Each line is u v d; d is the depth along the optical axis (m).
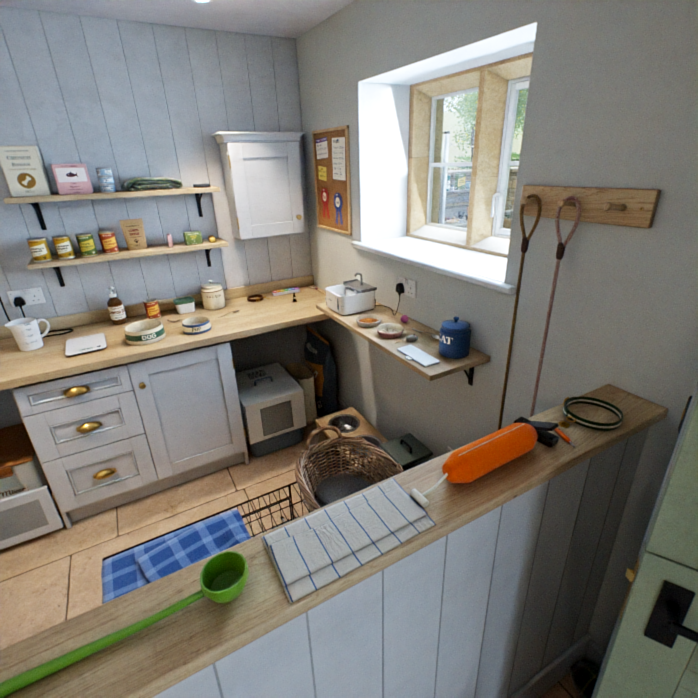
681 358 1.053
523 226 1.307
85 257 2.142
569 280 1.268
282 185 2.505
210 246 2.388
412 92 2.117
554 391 1.404
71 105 2.057
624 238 1.107
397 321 2.001
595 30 1.062
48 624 1.742
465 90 1.933
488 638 1.115
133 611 0.651
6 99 1.944
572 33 1.110
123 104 2.152
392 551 0.731
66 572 1.959
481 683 1.194
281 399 2.570
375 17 1.783
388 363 2.330
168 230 2.446
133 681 0.564
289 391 2.614
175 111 2.268
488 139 1.813
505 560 1.011
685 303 1.019
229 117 2.402
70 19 1.957
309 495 1.212
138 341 2.084
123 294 2.446
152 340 2.109
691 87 0.923
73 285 2.312
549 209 1.252
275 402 2.557
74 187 2.047
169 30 2.142
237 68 2.340
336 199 2.402
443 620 0.961
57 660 0.577
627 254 1.109
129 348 2.062
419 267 1.894
